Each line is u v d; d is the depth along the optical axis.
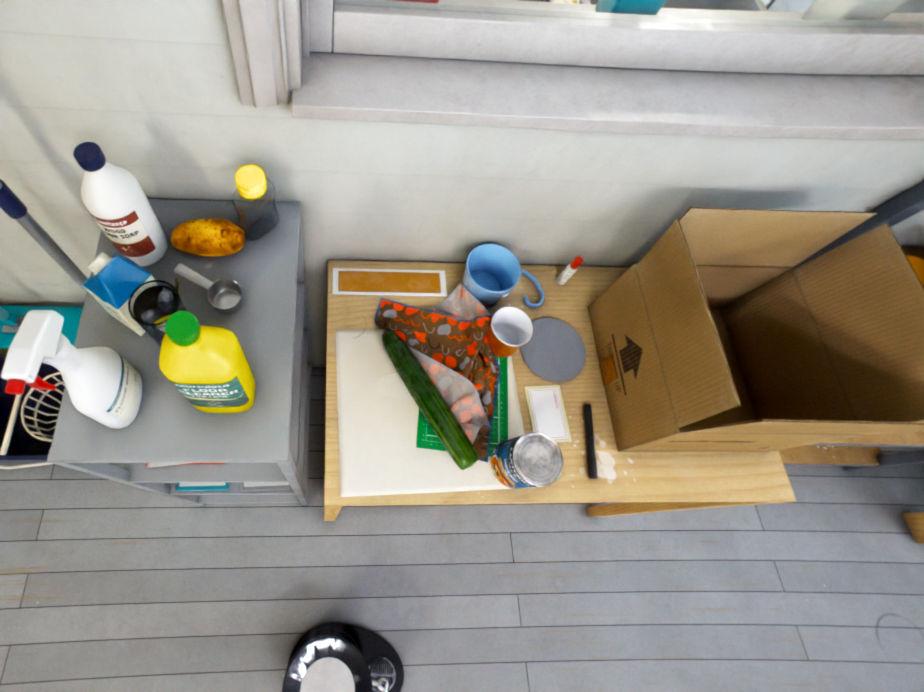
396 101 0.690
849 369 0.847
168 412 0.750
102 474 0.849
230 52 0.639
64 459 0.713
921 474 1.780
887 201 0.948
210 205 0.901
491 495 0.926
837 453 1.663
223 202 0.905
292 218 0.902
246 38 0.599
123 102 0.706
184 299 0.825
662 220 0.986
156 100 0.704
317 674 1.237
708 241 0.868
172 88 0.686
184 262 0.852
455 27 0.682
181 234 0.821
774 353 0.981
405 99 0.693
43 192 0.884
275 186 0.881
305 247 1.066
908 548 1.677
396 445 0.951
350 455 0.938
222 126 0.752
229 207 0.902
